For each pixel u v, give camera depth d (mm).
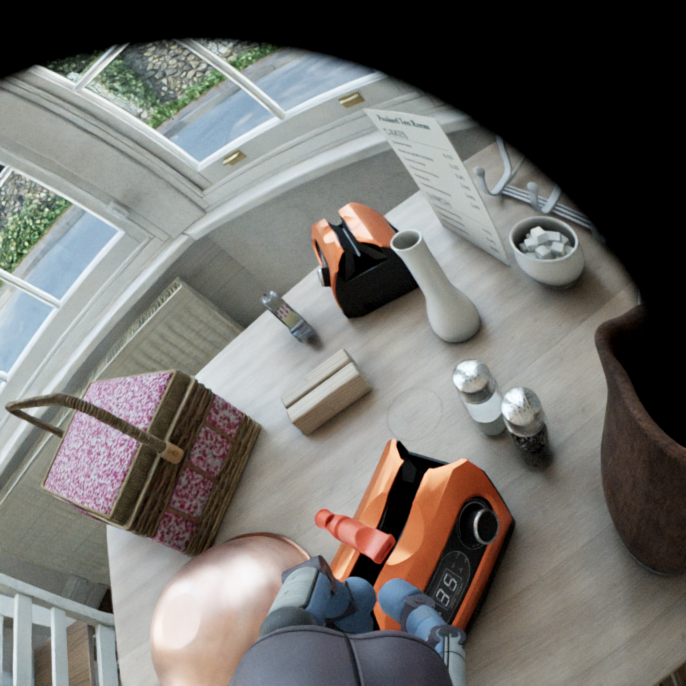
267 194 753
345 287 470
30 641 1094
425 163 320
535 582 295
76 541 1728
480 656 315
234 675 134
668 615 193
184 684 444
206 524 578
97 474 553
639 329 128
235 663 416
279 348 613
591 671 237
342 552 348
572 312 295
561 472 295
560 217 298
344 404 489
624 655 218
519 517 319
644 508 161
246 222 920
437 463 335
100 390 646
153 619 502
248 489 573
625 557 235
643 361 148
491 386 299
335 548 455
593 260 268
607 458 192
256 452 583
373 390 472
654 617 204
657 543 165
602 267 260
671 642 186
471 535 292
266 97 551
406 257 329
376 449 450
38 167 744
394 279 448
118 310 1075
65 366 1212
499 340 362
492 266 376
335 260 449
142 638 636
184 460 535
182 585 474
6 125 608
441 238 440
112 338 1210
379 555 293
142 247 998
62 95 563
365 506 343
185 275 1087
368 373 483
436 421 403
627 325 130
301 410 500
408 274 437
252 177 769
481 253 390
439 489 297
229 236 982
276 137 648
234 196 839
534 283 332
